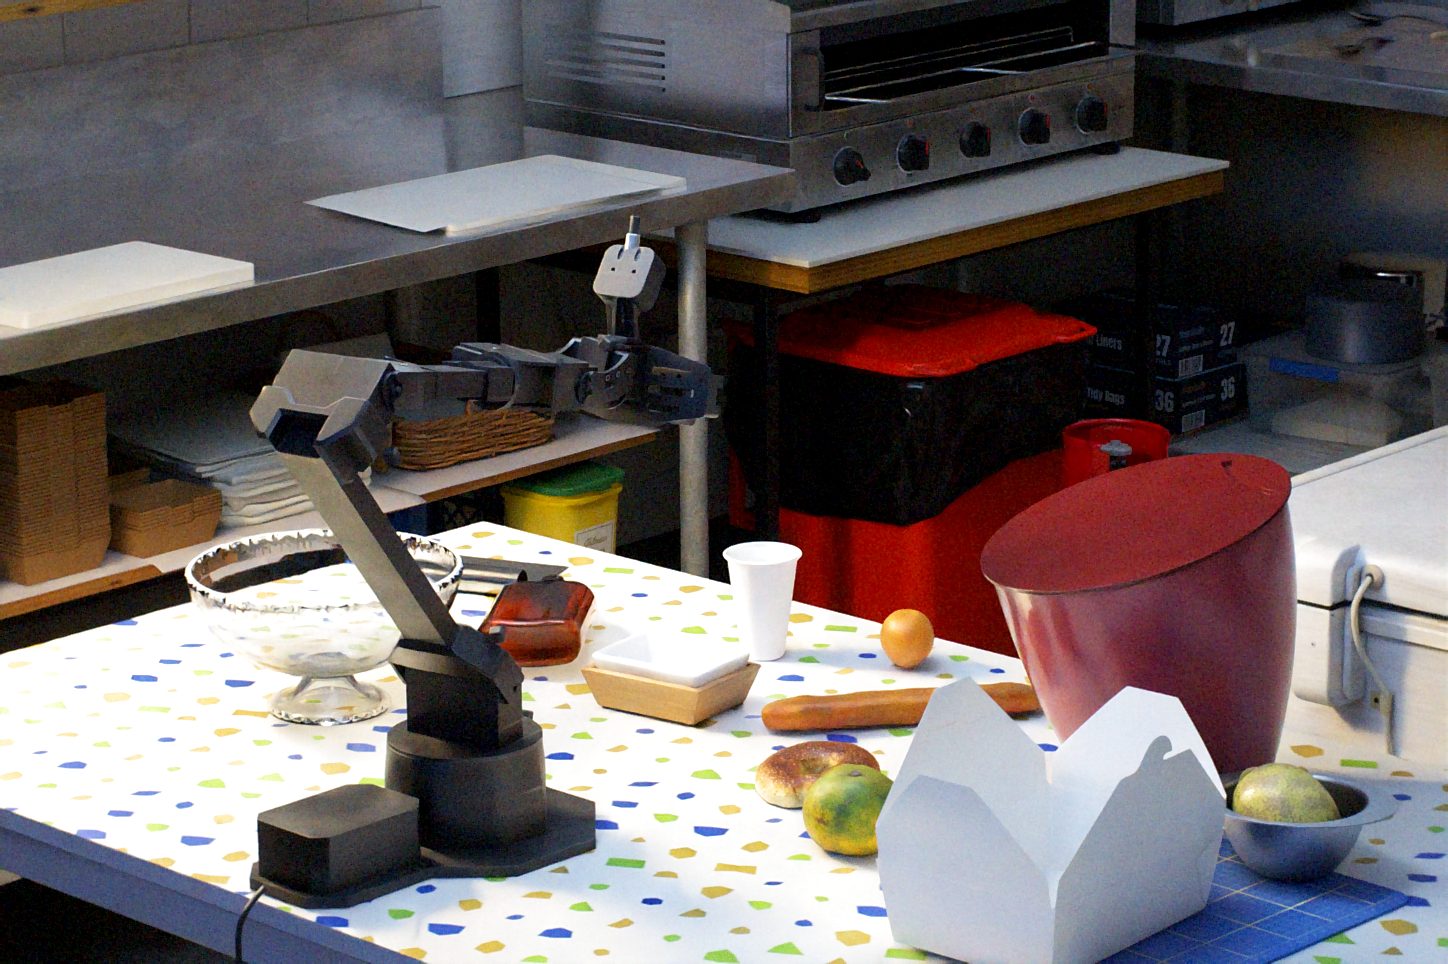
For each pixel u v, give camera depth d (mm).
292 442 3022
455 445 5366
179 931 3218
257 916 3129
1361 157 7101
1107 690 3219
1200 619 3185
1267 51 6454
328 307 5933
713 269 5687
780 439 5972
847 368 5883
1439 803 3319
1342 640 3808
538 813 3233
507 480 5390
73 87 5460
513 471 5395
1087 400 6797
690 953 3015
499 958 3008
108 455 5259
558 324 6292
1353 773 3392
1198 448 6610
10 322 4638
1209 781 3028
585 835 3233
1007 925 2941
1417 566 3759
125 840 3256
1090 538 3273
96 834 3270
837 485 5933
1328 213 7170
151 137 5573
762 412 5706
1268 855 3119
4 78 5374
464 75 6048
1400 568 3768
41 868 3330
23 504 4829
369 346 5661
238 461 5117
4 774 3413
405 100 5909
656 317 6453
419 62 5917
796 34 5717
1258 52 6449
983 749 3098
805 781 3318
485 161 5598
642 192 5368
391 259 5003
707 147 5856
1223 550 3170
